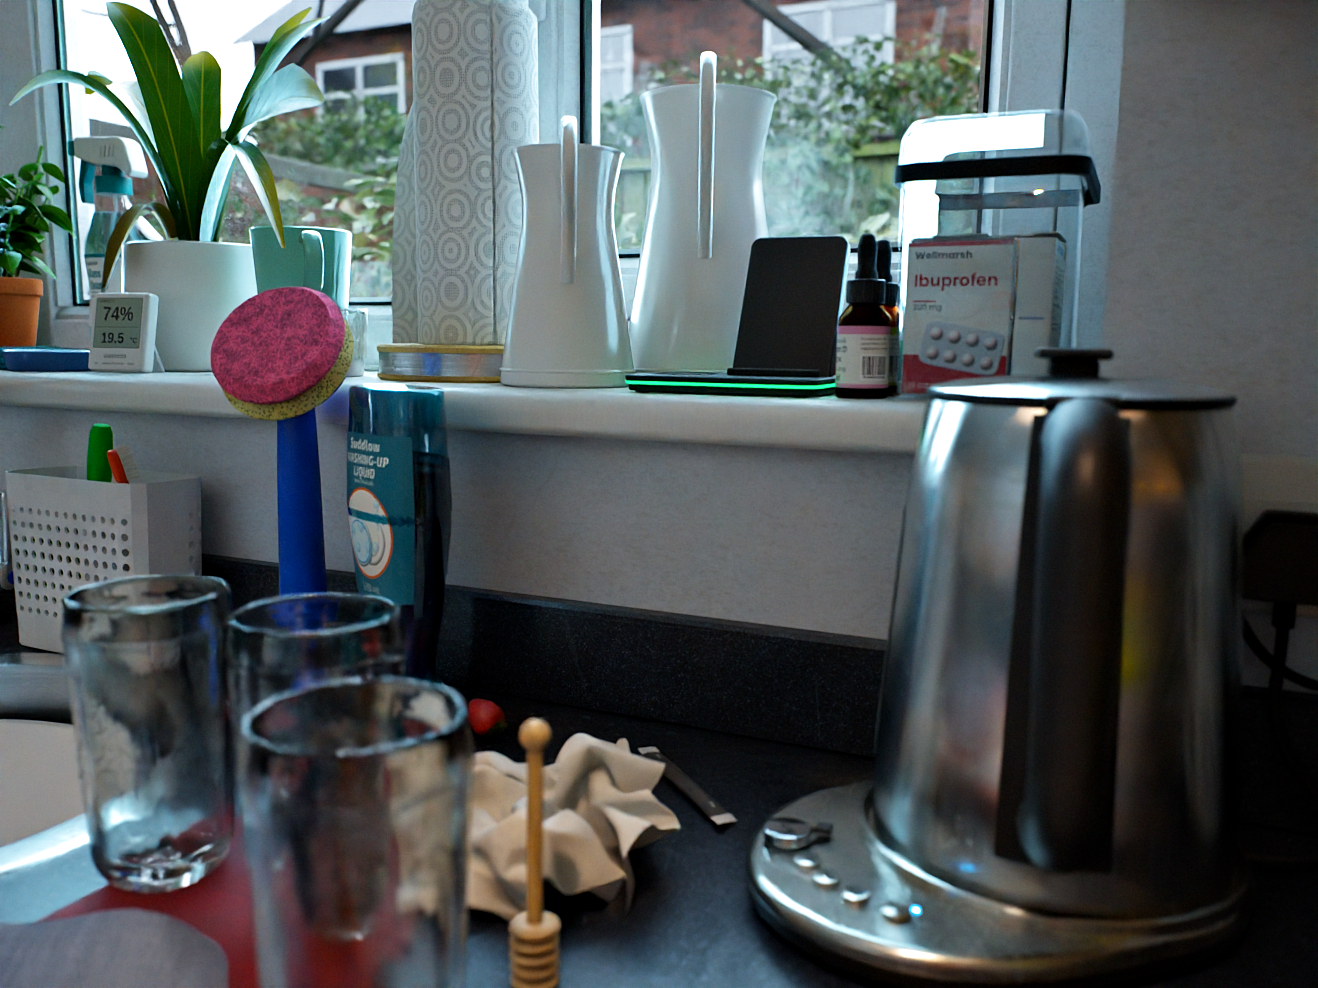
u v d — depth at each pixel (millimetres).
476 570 801
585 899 502
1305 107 548
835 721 679
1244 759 583
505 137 849
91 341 946
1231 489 444
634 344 838
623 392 716
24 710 842
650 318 823
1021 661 441
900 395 719
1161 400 426
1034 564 436
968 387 466
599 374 765
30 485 859
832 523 681
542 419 720
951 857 466
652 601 743
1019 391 443
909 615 490
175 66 949
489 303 863
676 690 724
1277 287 563
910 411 621
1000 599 445
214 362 722
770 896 468
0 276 1147
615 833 500
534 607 763
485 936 470
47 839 552
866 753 673
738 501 706
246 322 735
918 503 487
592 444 746
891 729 502
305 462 763
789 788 629
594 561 758
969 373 645
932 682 472
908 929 439
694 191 806
